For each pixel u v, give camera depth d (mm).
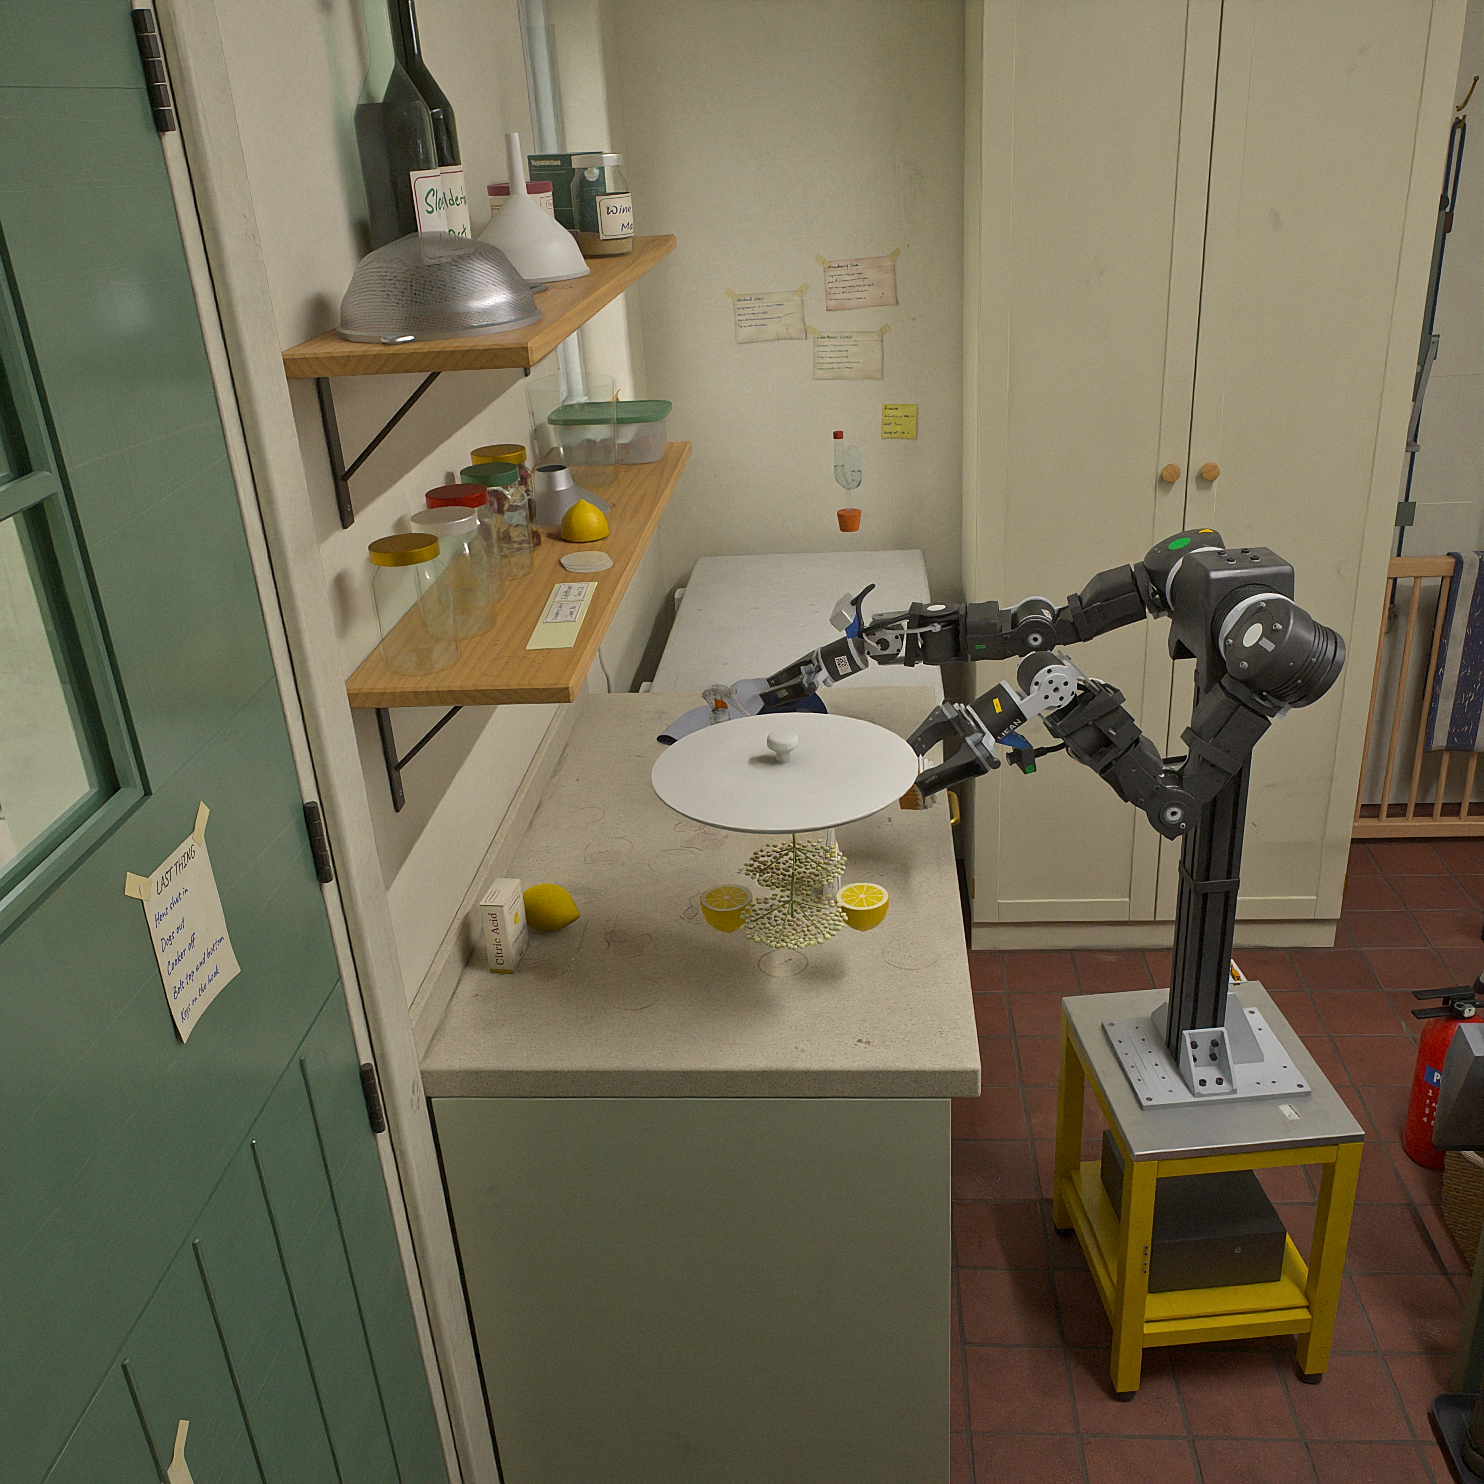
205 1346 1011
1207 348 2576
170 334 992
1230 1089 1954
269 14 1170
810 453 3165
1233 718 1612
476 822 1720
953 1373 2138
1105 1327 2201
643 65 2855
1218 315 2550
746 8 2797
